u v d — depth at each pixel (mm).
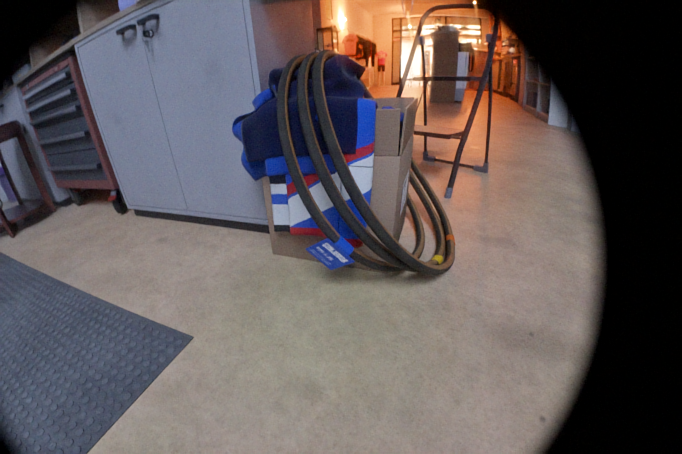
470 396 462
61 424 492
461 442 401
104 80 1008
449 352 546
